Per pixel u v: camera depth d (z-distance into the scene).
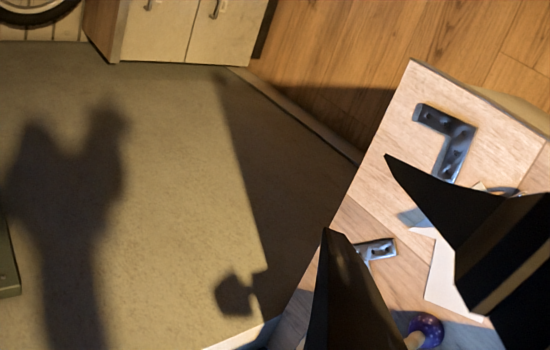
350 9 1.142
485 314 0.055
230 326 0.519
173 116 1.010
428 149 0.364
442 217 0.086
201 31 1.205
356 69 1.161
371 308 0.123
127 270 0.543
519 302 0.052
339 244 0.139
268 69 1.460
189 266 0.591
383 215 0.413
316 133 1.201
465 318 0.347
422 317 0.376
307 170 0.984
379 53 1.090
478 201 0.077
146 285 0.532
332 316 0.111
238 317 0.537
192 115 1.049
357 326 0.114
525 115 0.466
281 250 0.692
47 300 0.451
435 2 0.930
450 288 0.358
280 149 1.038
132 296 0.508
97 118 0.880
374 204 0.421
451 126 0.339
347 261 0.133
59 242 0.539
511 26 0.790
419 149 0.372
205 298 0.548
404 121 0.381
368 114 1.150
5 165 0.634
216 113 1.109
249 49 1.368
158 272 0.560
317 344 0.107
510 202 0.065
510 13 0.785
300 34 1.314
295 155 1.035
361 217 0.437
